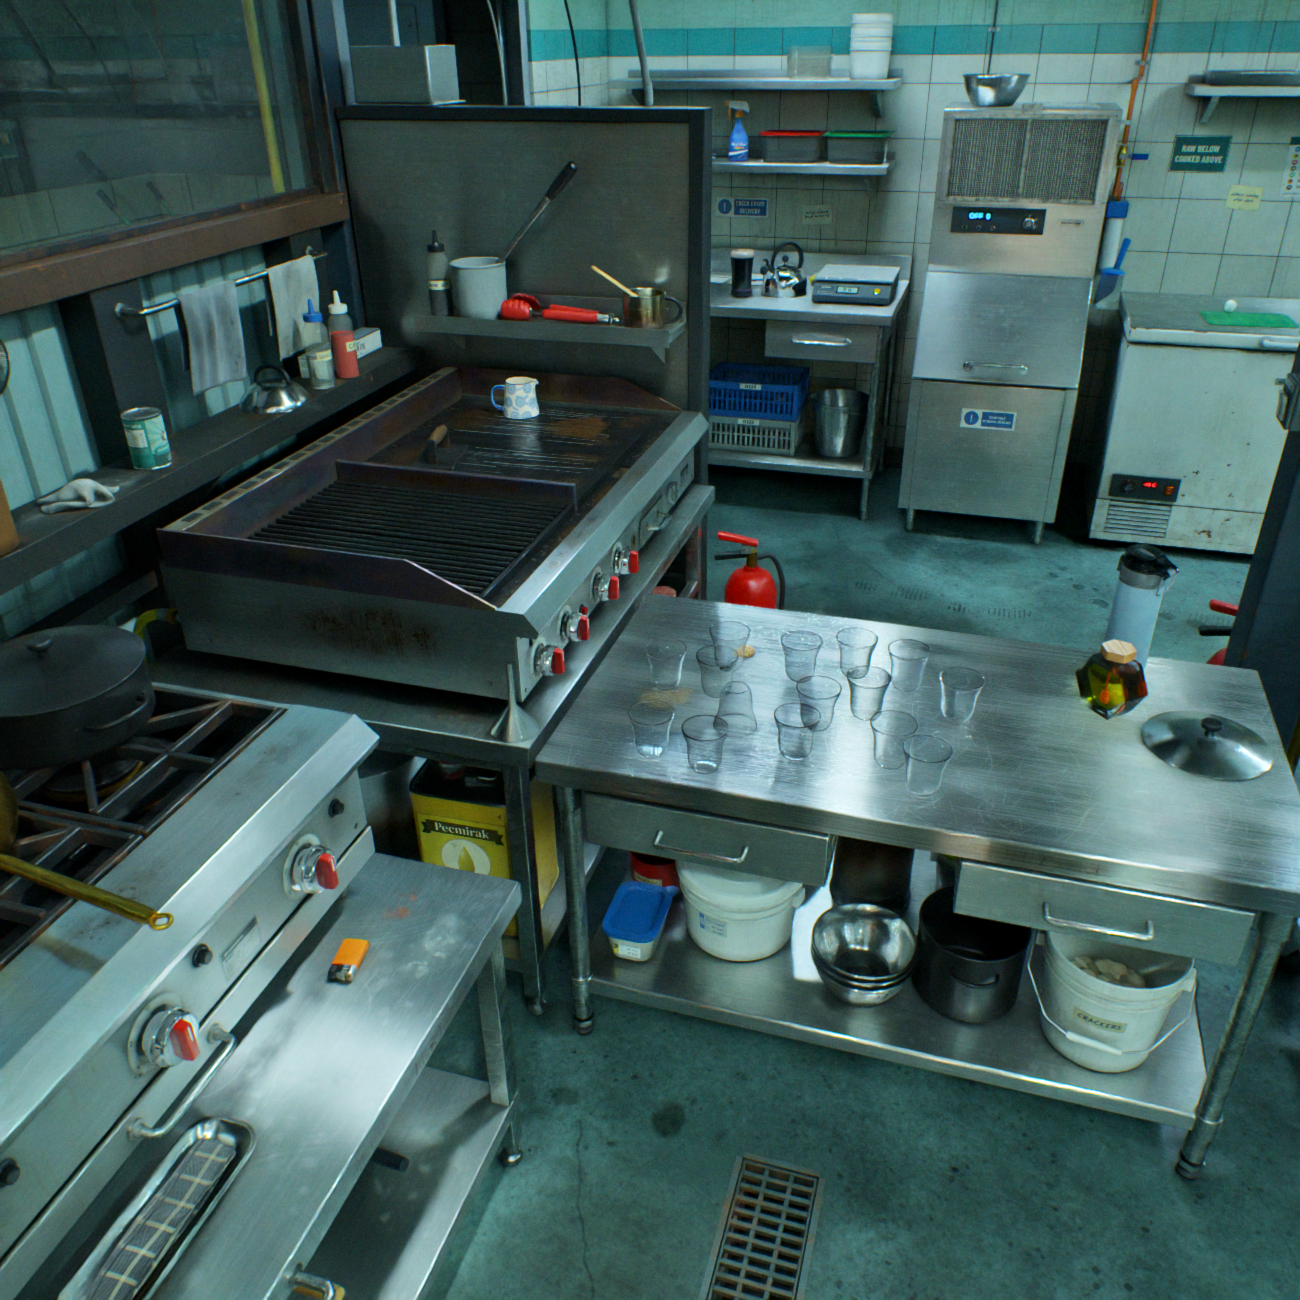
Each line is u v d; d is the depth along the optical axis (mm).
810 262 4761
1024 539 4386
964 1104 2087
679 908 2333
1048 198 3962
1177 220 4312
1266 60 3990
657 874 2310
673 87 4365
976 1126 2045
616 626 2310
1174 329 3846
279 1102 1354
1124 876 1649
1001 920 1745
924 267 4665
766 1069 2162
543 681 2111
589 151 2732
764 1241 1857
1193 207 4275
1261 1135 2022
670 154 2680
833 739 1928
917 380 4142
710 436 4688
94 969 1133
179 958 1204
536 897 2148
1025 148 3872
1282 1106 2076
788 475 5045
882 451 5025
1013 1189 1933
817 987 2136
